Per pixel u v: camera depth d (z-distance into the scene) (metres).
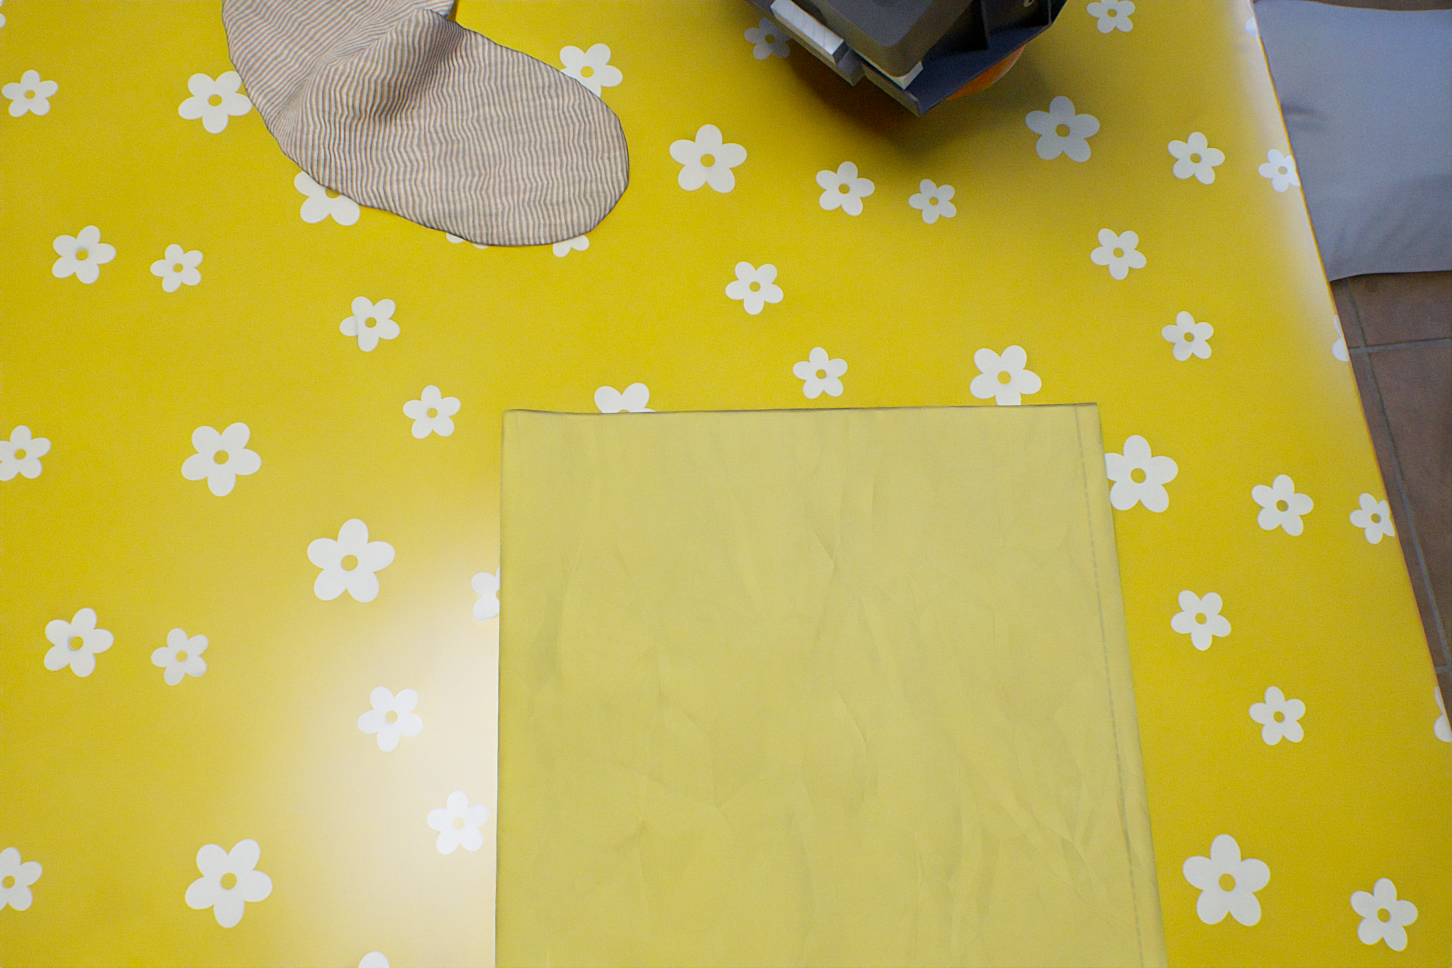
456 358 0.390
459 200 0.401
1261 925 0.358
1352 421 0.402
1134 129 0.427
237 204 0.400
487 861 0.350
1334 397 0.404
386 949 0.343
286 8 0.416
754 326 0.399
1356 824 0.367
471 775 0.356
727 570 0.373
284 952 0.341
